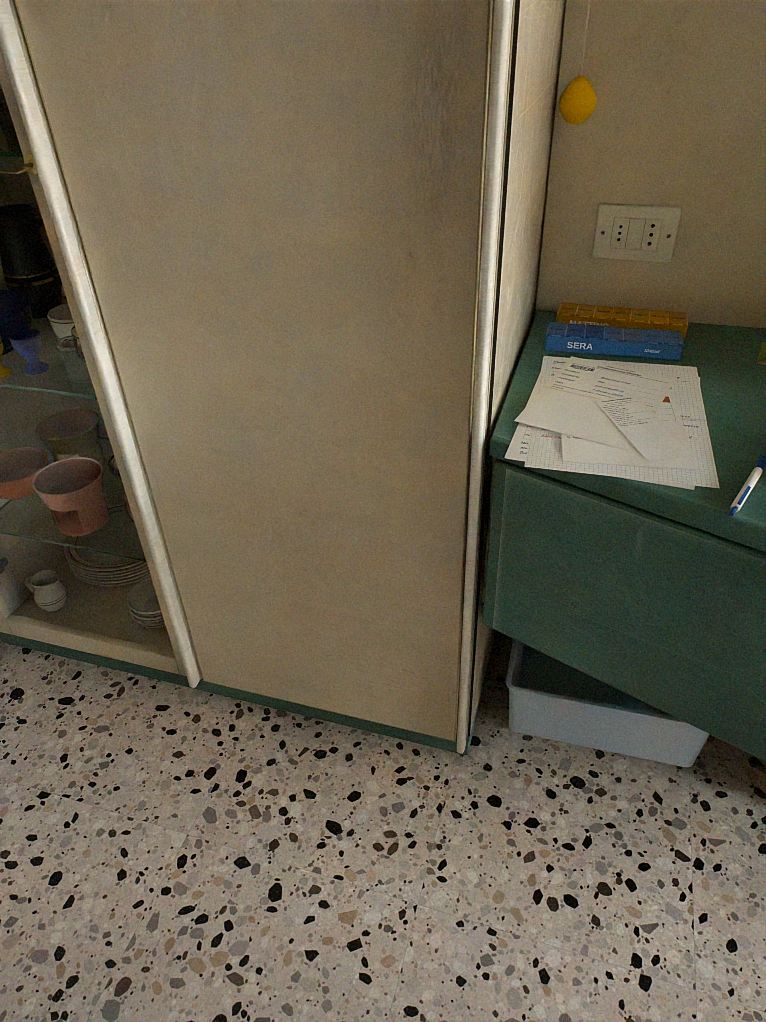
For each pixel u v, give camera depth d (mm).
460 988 1034
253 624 1280
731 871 1151
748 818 1219
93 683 1494
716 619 833
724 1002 1011
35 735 1398
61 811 1271
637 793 1260
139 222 882
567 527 899
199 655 1387
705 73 966
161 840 1222
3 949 1097
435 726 1296
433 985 1038
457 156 732
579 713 1274
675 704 937
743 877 1143
